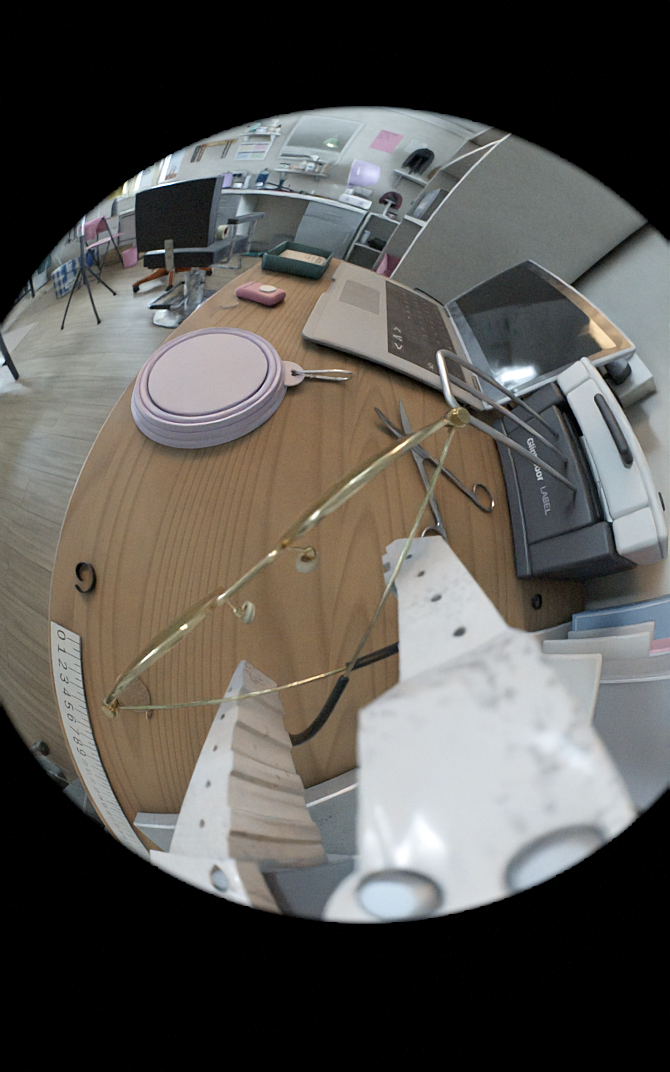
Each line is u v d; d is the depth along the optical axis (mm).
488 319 283
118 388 700
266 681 63
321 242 1309
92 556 88
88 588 81
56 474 486
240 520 136
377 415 205
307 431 173
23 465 361
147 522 111
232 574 125
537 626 214
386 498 182
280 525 145
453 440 237
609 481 134
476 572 196
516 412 238
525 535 211
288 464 159
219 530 129
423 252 332
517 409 237
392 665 144
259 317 192
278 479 153
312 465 166
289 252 255
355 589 152
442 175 286
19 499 336
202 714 90
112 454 107
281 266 228
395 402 220
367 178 674
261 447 155
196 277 772
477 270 346
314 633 133
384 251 744
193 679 96
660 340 133
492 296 283
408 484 194
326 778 99
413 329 273
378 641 146
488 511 223
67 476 519
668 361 134
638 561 146
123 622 88
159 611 101
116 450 109
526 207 143
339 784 92
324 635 135
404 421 211
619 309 195
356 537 163
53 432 486
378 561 164
